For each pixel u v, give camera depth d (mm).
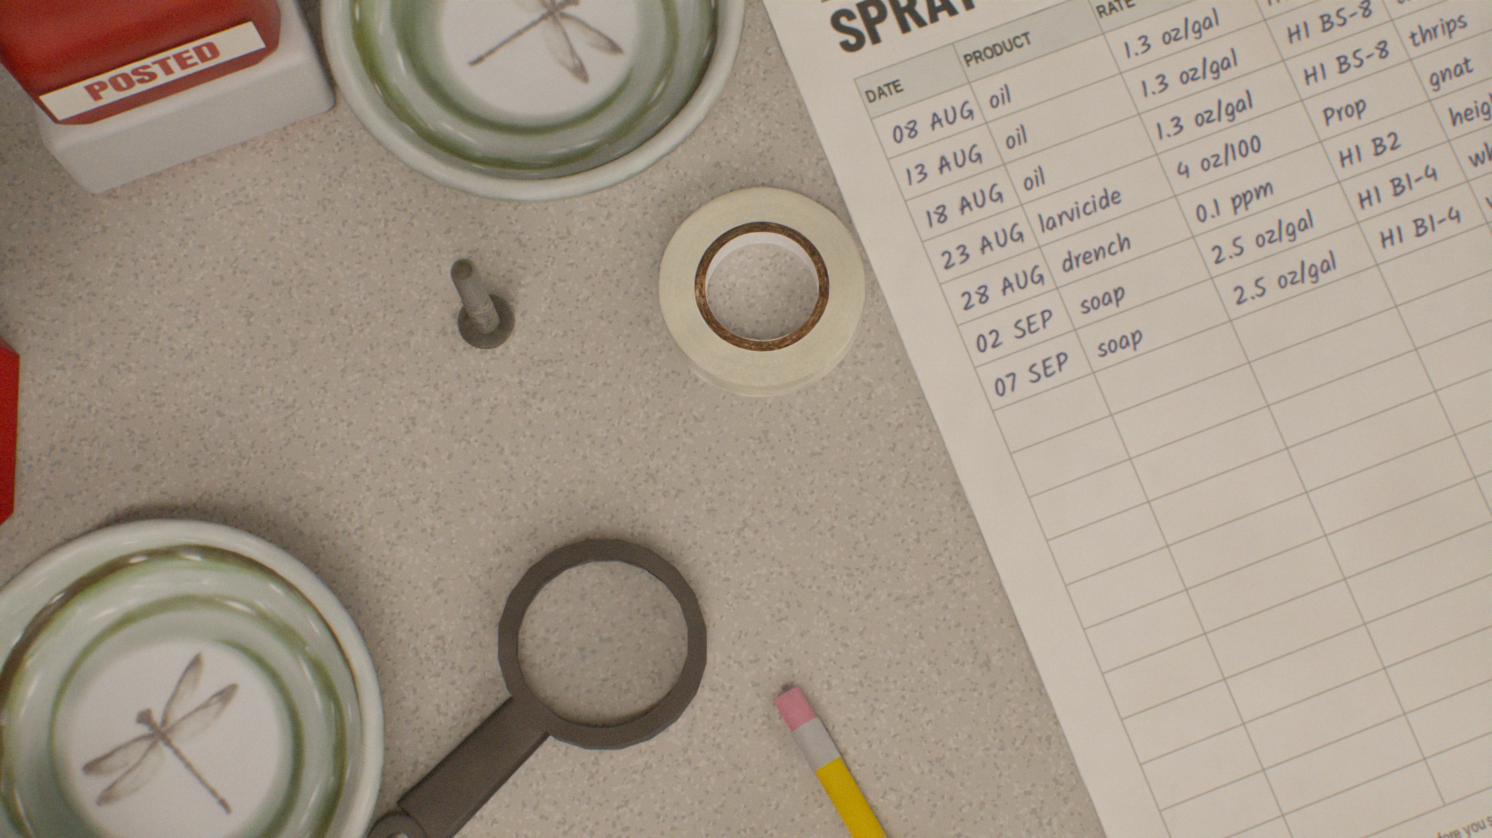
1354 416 541
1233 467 539
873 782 525
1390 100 557
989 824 523
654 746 527
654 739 527
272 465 540
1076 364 544
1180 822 522
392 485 539
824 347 538
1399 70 559
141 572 520
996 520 536
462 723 528
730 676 530
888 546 536
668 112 542
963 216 551
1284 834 521
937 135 555
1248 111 557
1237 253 549
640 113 546
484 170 536
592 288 549
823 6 562
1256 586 533
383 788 525
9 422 537
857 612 533
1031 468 539
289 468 540
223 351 546
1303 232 551
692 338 538
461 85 551
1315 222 551
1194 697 527
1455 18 562
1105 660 529
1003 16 562
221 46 500
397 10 552
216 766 517
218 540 513
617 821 523
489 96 550
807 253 542
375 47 547
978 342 545
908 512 538
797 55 560
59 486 539
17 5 479
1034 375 543
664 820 523
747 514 538
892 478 540
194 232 552
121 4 480
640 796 524
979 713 528
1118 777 524
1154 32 561
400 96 545
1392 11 562
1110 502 537
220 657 522
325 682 517
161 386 544
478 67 552
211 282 549
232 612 523
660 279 541
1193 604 532
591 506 538
